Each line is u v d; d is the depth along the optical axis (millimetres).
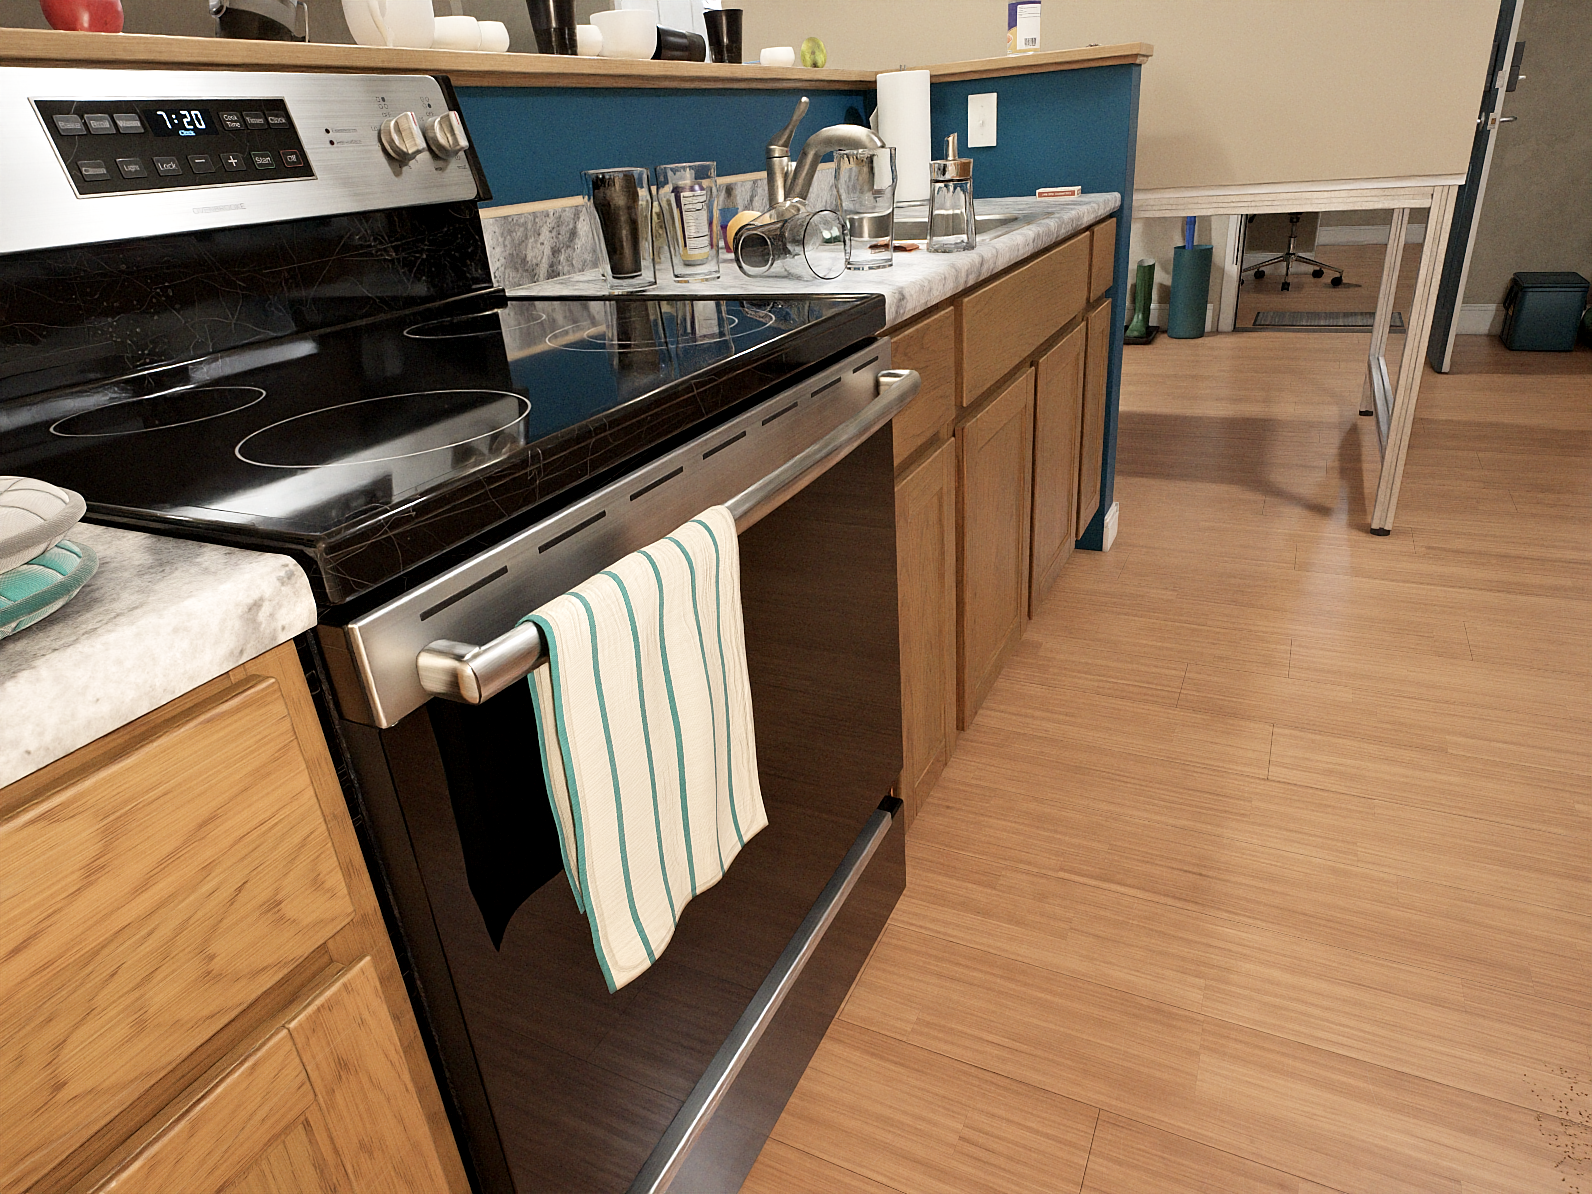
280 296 1050
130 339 921
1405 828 1597
